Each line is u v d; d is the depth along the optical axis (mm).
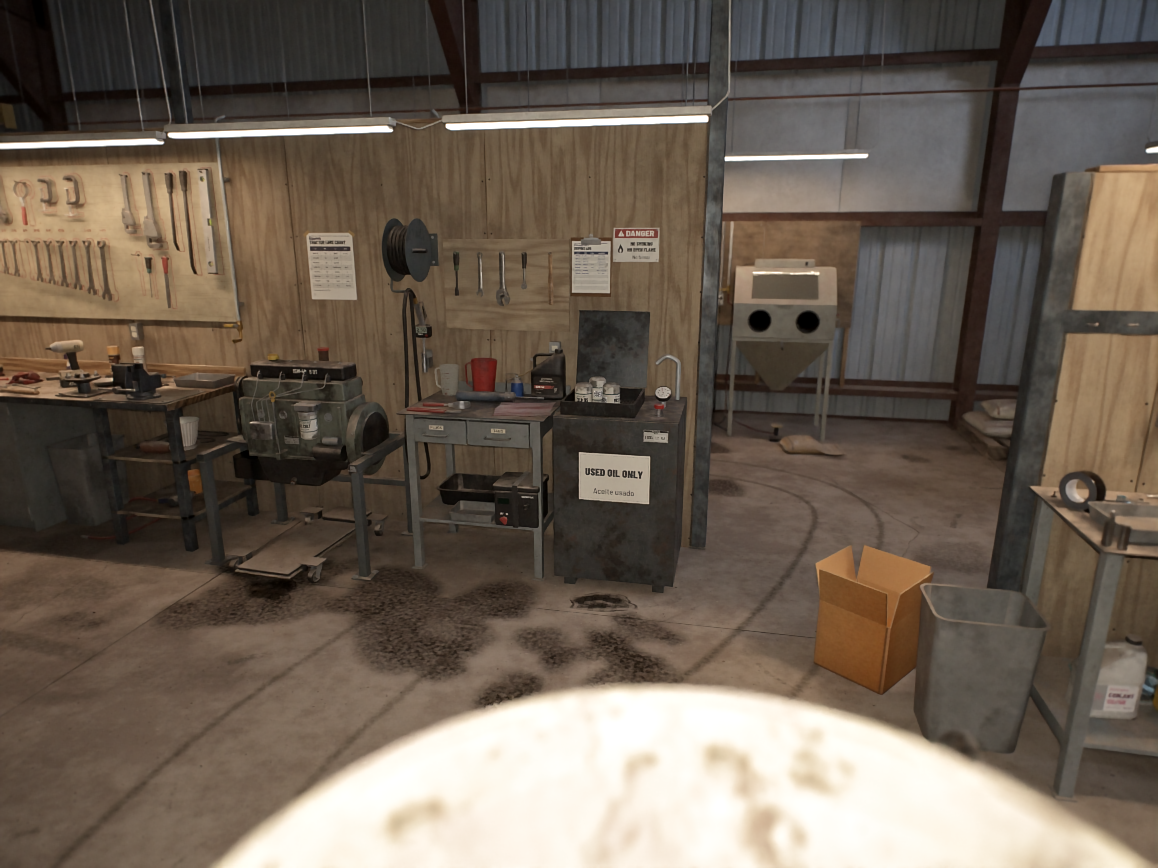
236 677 3078
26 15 7871
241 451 4738
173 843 2237
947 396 6935
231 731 2742
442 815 846
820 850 858
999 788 775
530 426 3760
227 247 4456
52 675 3091
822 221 6768
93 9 7941
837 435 6814
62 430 4724
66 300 4798
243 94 7833
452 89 7347
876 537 4508
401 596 3769
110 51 8019
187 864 2162
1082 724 2337
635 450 3615
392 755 819
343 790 776
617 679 3064
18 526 4673
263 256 4443
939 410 7172
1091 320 2535
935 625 2564
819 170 6807
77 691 2983
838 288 6888
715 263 3902
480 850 849
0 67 7660
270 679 3064
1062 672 2732
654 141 3810
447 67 7341
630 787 917
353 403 4036
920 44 6424
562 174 3950
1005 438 6258
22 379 4554
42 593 3801
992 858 768
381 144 4115
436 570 4063
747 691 2983
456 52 6727
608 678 3071
